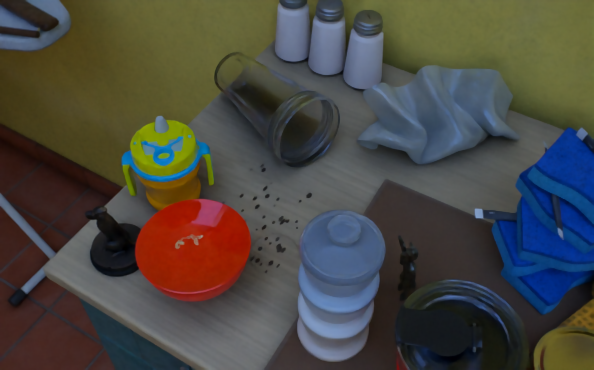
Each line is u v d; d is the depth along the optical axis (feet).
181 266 2.106
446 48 2.915
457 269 2.309
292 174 2.622
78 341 5.169
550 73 2.716
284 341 2.118
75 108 5.325
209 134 2.771
